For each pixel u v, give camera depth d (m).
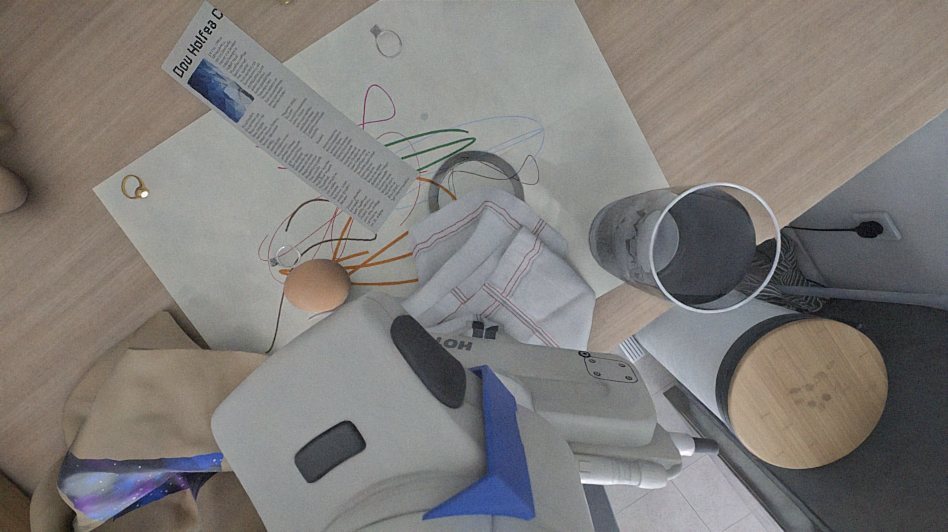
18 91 0.280
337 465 0.096
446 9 0.273
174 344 0.302
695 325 0.833
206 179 0.291
